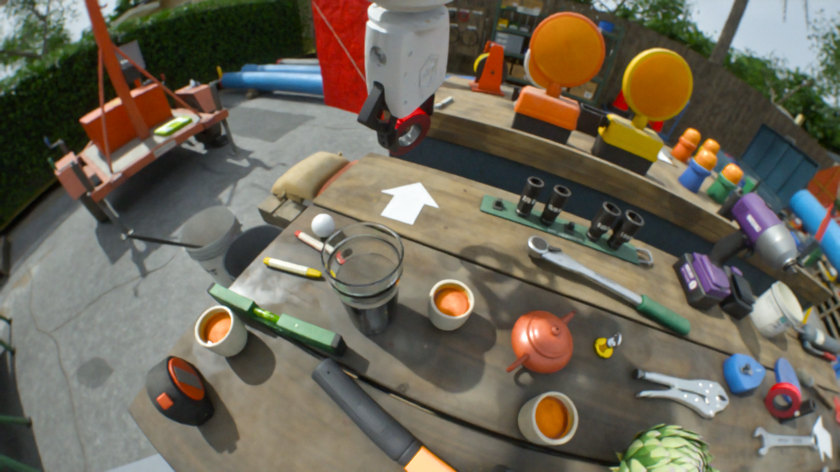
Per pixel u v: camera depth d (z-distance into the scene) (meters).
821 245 0.785
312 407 0.269
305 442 0.240
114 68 1.002
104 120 1.023
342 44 0.780
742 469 0.163
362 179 0.581
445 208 0.530
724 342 0.329
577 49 0.466
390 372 0.308
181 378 0.214
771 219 0.230
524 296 0.399
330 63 0.873
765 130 1.662
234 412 0.247
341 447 0.242
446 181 0.597
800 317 0.251
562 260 0.415
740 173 0.510
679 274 0.436
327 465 0.226
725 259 0.337
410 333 0.347
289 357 0.307
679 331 0.340
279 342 0.319
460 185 0.590
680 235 0.551
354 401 0.256
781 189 1.446
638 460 0.167
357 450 0.242
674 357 0.320
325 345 0.291
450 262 0.436
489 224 0.507
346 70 0.849
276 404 0.264
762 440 0.178
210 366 0.279
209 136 2.153
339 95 0.956
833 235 0.663
